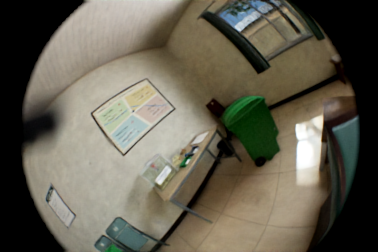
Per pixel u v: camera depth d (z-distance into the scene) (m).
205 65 2.020
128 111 1.332
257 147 1.033
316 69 0.550
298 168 0.647
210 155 1.917
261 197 0.804
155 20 1.073
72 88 0.820
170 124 1.653
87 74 0.996
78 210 0.545
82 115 0.928
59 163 0.568
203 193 1.548
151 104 1.554
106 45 0.882
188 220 1.222
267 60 1.214
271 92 1.574
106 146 1.071
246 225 0.662
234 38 1.192
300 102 1.103
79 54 0.554
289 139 0.987
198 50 1.818
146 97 1.535
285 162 0.848
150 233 0.988
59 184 0.473
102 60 1.091
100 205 0.791
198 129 1.926
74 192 0.615
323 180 0.290
